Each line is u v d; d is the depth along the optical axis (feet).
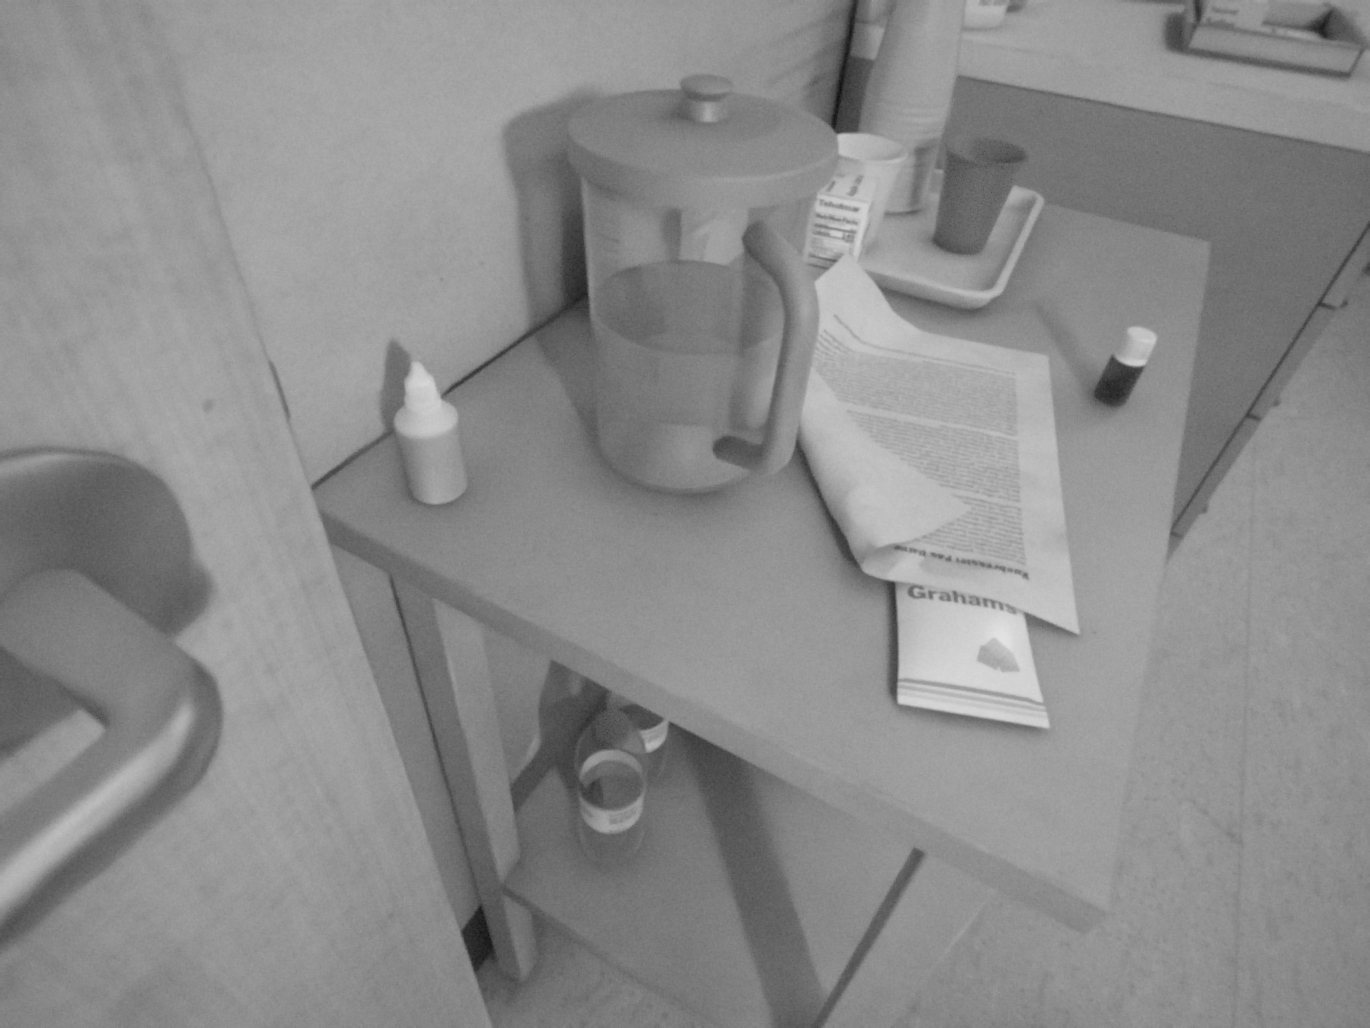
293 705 0.816
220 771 0.763
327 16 1.210
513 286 1.864
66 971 0.697
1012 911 3.521
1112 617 1.350
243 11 1.099
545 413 1.702
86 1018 0.738
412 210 1.505
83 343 0.510
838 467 1.529
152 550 0.583
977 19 3.001
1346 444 6.260
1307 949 3.455
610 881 2.586
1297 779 4.064
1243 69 2.777
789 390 1.174
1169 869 3.690
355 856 1.031
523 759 2.973
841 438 1.609
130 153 0.490
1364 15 3.710
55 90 0.445
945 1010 3.223
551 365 1.839
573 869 2.609
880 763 1.129
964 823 1.069
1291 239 2.763
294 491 0.708
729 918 2.518
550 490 1.523
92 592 0.517
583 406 1.726
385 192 1.433
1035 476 1.617
